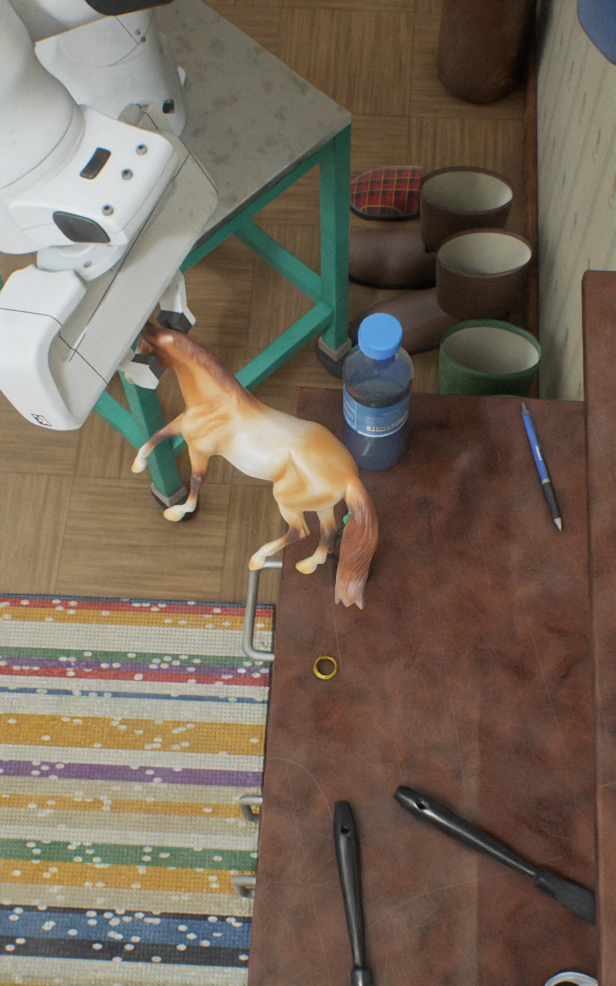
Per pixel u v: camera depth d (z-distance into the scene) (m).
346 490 0.848
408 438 1.246
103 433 1.977
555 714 1.129
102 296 0.749
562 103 1.847
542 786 1.102
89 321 0.744
